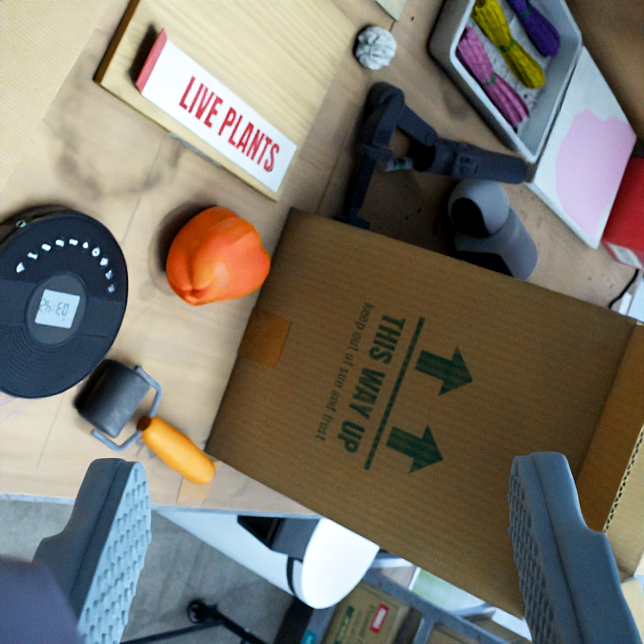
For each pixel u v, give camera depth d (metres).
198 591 2.592
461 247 1.169
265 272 0.790
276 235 0.904
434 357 0.800
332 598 1.930
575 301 0.741
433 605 2.667
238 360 0.911
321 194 0.941
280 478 0.864
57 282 0.670
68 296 0.682
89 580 0.161
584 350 0.730
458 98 1.098
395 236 1.082
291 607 3.059
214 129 0.769
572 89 1.315
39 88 0.510
